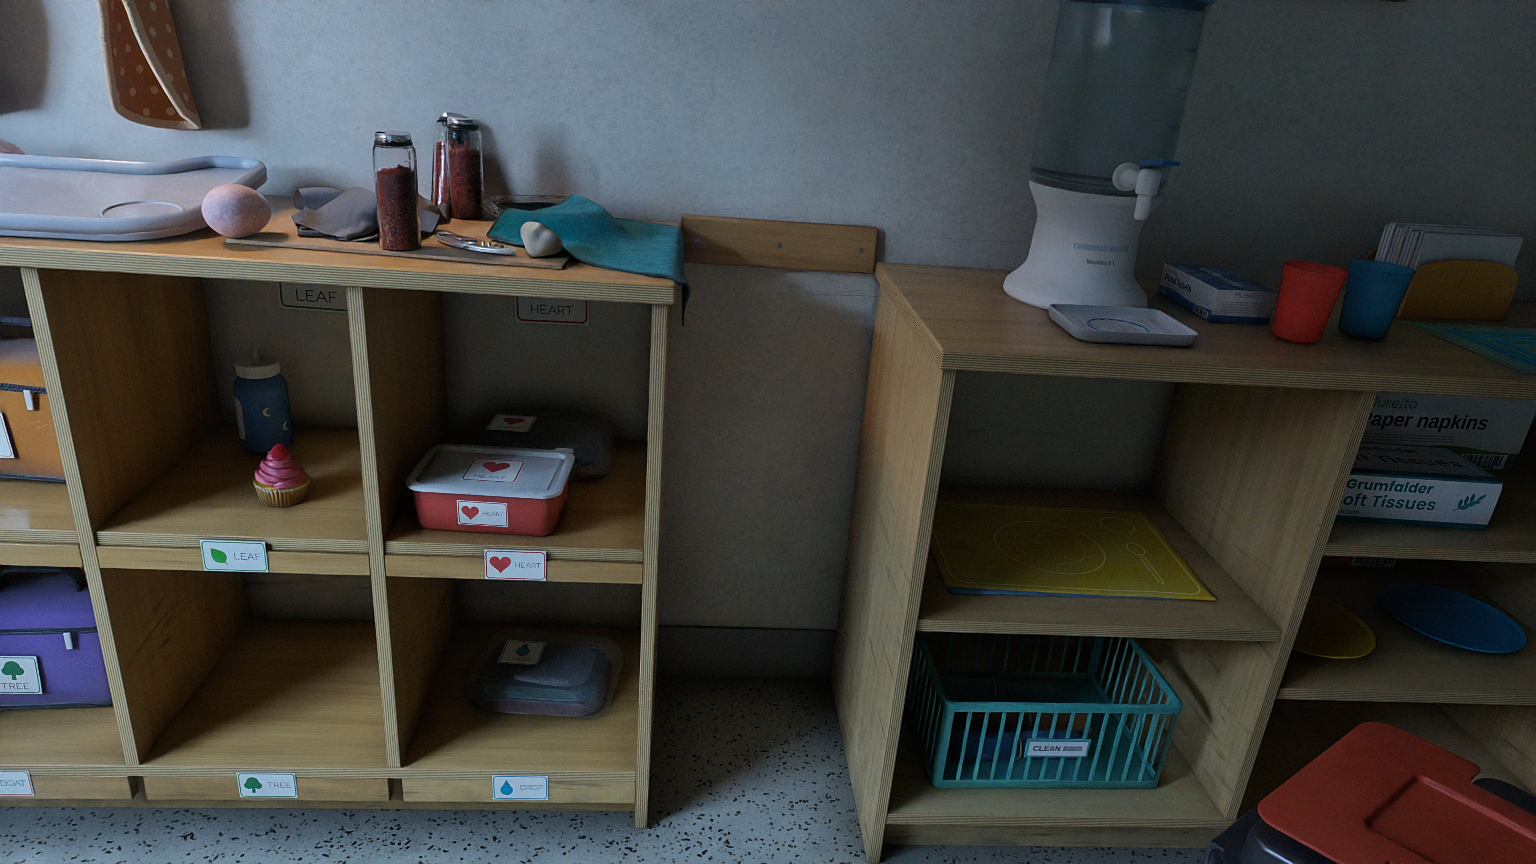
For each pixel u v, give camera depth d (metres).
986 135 1.439
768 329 1.530
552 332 1.493
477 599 1.662
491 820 1.415
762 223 1.451
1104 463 1.640
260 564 1.218
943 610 1.272
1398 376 1.141
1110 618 1.286
